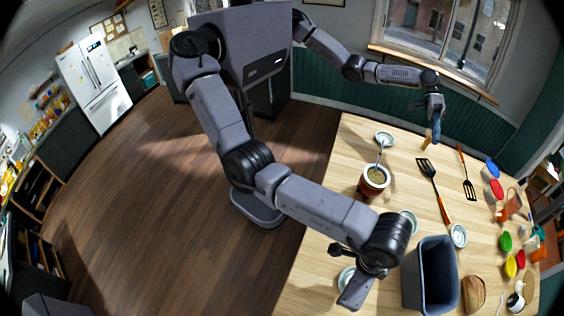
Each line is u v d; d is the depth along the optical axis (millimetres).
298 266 454
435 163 654
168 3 1759
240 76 480
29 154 829
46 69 948
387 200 565
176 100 2623
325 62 1928
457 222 469
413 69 467
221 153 383
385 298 365
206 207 1497
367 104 2111
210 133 380
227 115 364
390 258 201
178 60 319
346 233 251
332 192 295
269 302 1013
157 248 1227
